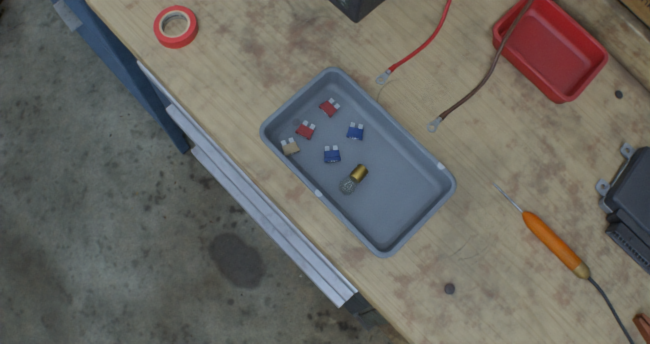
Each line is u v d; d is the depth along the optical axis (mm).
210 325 1427
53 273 1446
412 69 674
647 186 605
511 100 668
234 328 1427
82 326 1411
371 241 610
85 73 1615
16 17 1666
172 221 1500
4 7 1655
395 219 619
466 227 622
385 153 640
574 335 591
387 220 618
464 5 703
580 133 659
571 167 646
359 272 604
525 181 639
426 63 677
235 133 644
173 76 662
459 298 600
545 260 614
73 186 1517
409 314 593
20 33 1650
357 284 602
